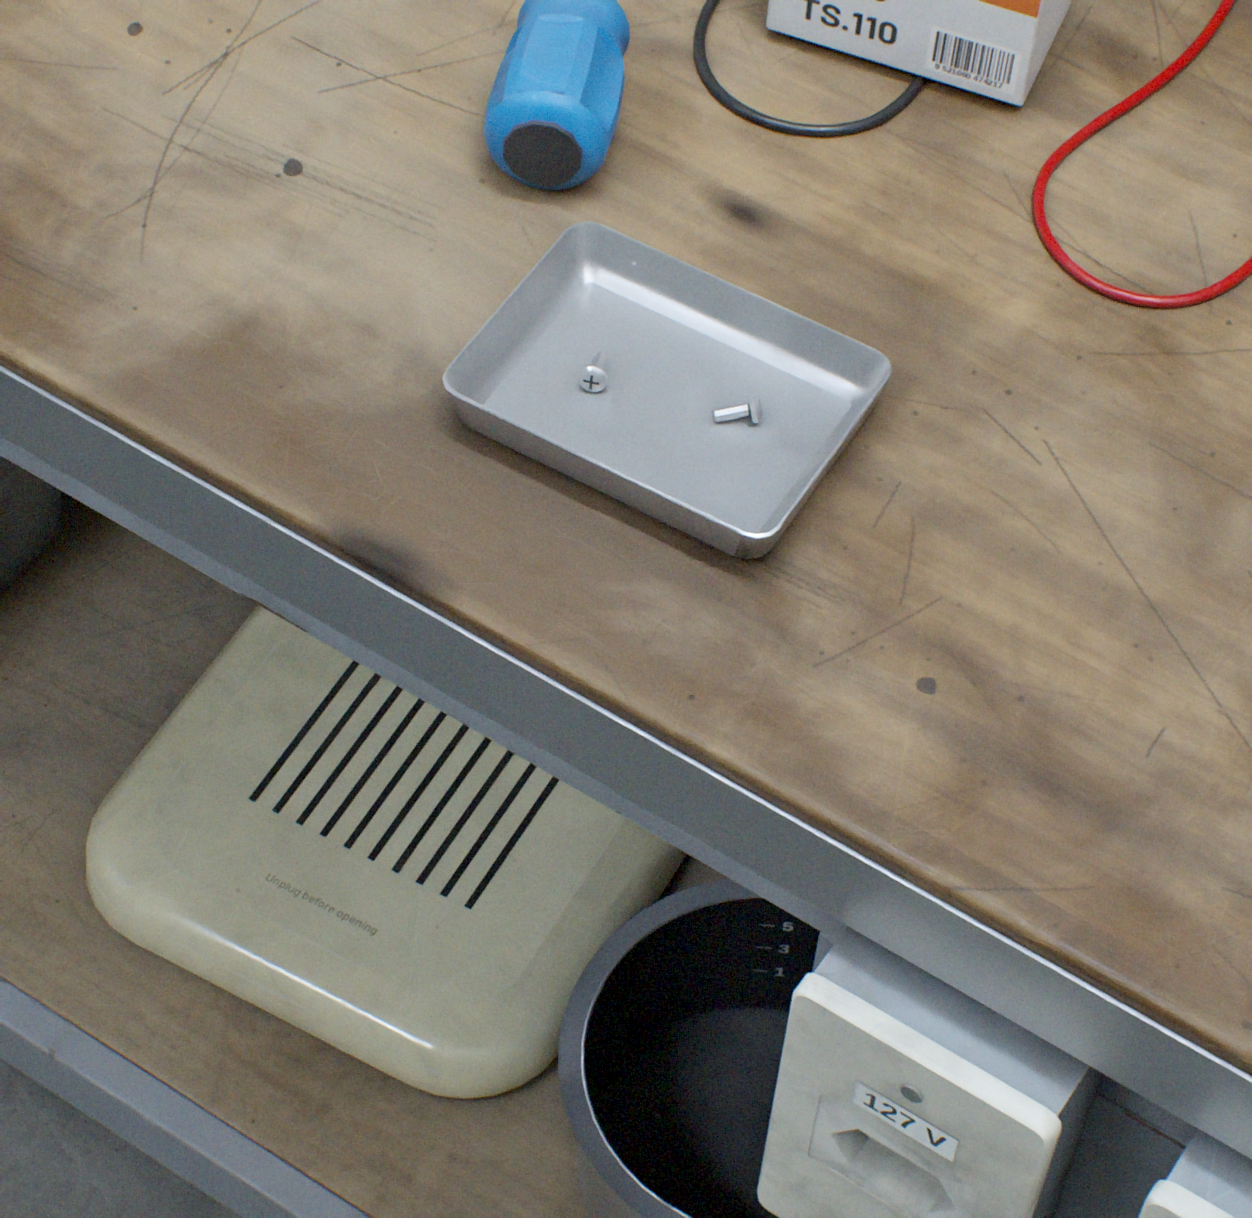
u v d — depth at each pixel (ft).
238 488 2.620
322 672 5.249
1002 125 2.936
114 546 5.561
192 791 5.086
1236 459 2.687
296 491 2.613
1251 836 2.441
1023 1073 2.483
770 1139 2.714
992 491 2.651
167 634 5.444
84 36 2.951
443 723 5.196
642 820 2.760
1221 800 2.461
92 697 5.352
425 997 4.865
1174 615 2.576
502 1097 4.907
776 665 2.523
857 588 2.578
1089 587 2.590
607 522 2.609
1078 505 2.646
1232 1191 2.426
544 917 4.968
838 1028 2.519
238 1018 4.972
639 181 2.865
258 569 2.679
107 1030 4.947
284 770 5.121
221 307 2.741
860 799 2.445
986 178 2.890
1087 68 2.991
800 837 2.463
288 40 2.961
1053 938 2.374
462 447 2.653
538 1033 4.863
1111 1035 2.394
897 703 2.505
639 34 2.991
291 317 2.737
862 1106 2.579
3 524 5.338
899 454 2.672
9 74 2.913
